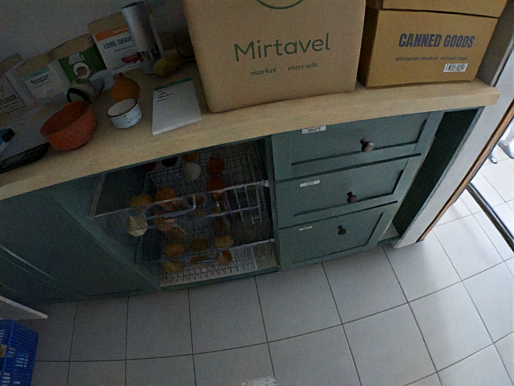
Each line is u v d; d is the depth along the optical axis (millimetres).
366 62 466
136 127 489
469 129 612
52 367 924
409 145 619
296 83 463
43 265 763
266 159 606
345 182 702
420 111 496
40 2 569
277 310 1083
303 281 1159
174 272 981
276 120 460
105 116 543
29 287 887
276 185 645
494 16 376
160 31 756
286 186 655
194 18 339
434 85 507
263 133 478
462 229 1216
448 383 773
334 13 366
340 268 1179
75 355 970
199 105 513
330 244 1001
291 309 1079
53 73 646
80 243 698
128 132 481
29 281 844
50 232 631
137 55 686
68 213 578
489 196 1328
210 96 451
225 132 460
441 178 782
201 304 1127
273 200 726
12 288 876
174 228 1198
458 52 446
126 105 506
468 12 371
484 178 1423
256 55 407
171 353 984
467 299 978
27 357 928
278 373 907
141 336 1036
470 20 388
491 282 1003
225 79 433
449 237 1199
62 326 1063
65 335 1033
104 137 483
